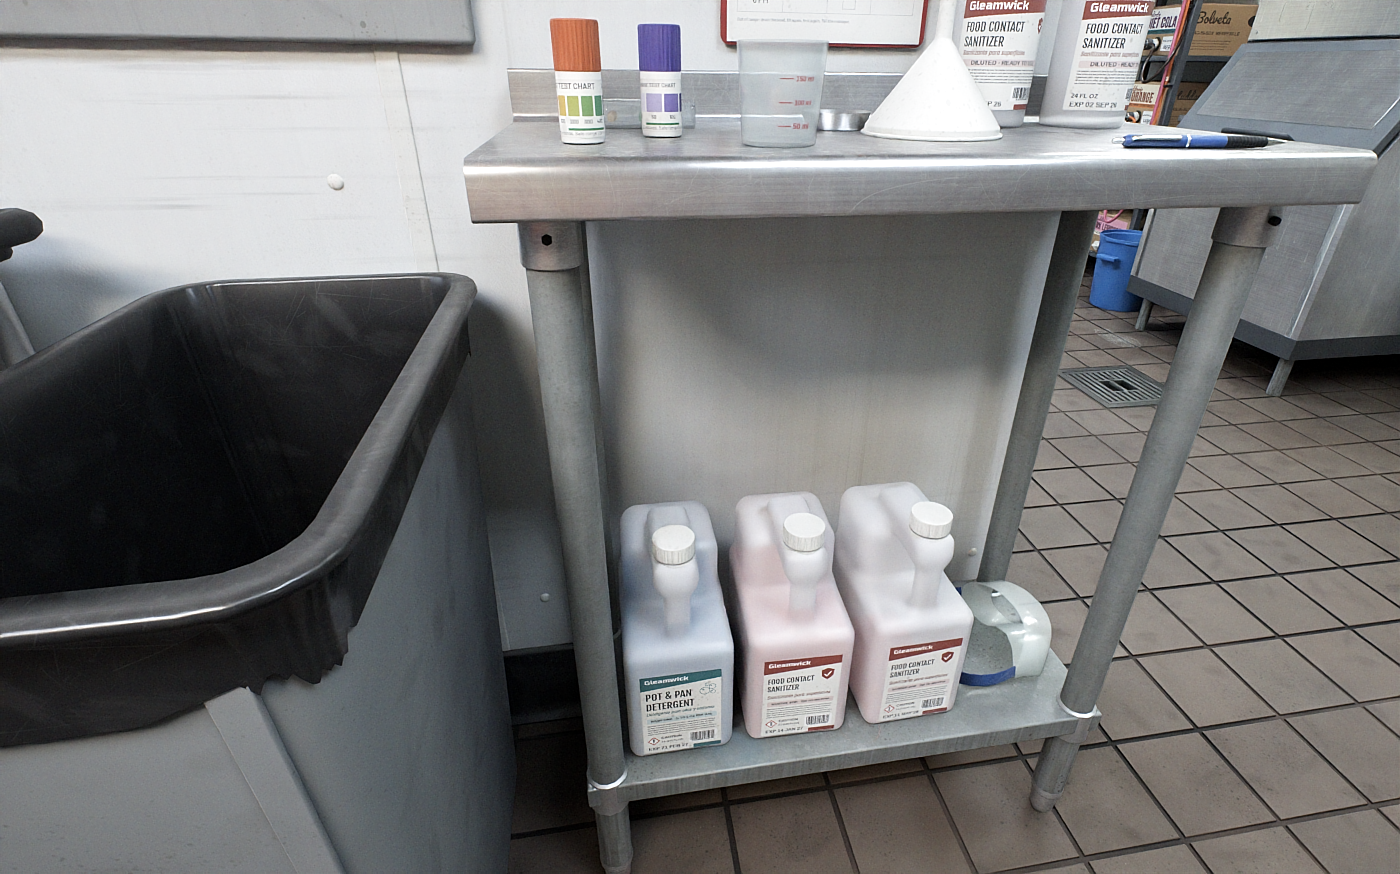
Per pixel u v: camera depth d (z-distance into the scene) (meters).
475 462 0.797
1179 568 1.488
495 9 0.691
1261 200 0.547
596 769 0.781
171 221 0.729
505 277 0.814
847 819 0.985
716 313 0.879
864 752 0.842
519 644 1.077
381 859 0.455
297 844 0.406
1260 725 1.134
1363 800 1.019
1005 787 1.031
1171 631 1.321
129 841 0.384
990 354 0.977
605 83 0.704
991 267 0.915
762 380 0.935
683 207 0.473
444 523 0.628
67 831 0.372
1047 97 0.729
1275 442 2.000
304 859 0.414
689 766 0.818
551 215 0.461
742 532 0.837
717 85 0.723
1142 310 2.812
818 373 0.945
